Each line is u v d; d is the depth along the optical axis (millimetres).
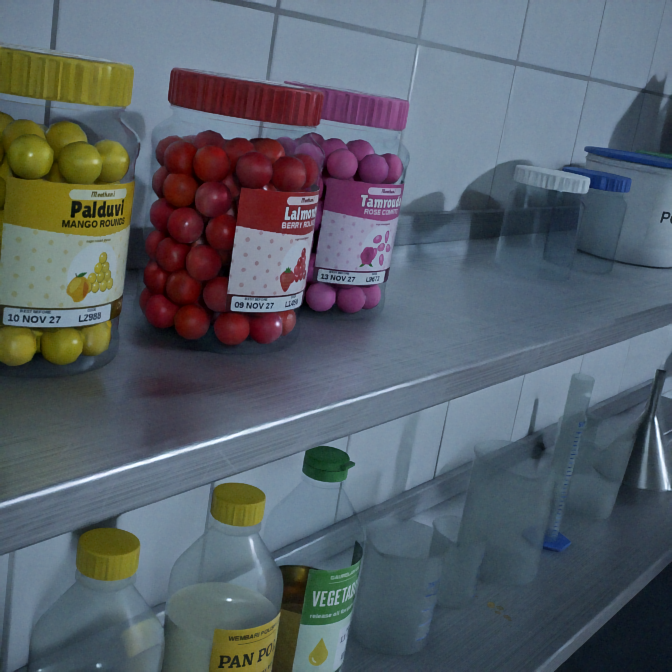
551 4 1097
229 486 662
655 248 1075
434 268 875
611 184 960
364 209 622
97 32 624
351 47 834
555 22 1117
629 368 1688
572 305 815
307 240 545
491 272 901
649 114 1430
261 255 521
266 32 747
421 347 613
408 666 857
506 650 906
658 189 1051
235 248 515
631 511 1268
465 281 841
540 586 1035
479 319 712
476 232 1077
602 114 1294
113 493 379
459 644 903
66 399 435
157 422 427
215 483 853
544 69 1130
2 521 339
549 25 1107
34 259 434
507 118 1089
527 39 1075
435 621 935
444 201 1030
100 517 377
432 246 988
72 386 452
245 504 640
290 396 486
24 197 425
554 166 1222
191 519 840
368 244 631
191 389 473
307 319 635
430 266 882
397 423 1083
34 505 349
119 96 448
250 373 511
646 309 849
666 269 1090
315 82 809
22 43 584
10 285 435
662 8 1357
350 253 627
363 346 594
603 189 961
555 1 1103
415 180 973
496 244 1068
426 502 1166
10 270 433
